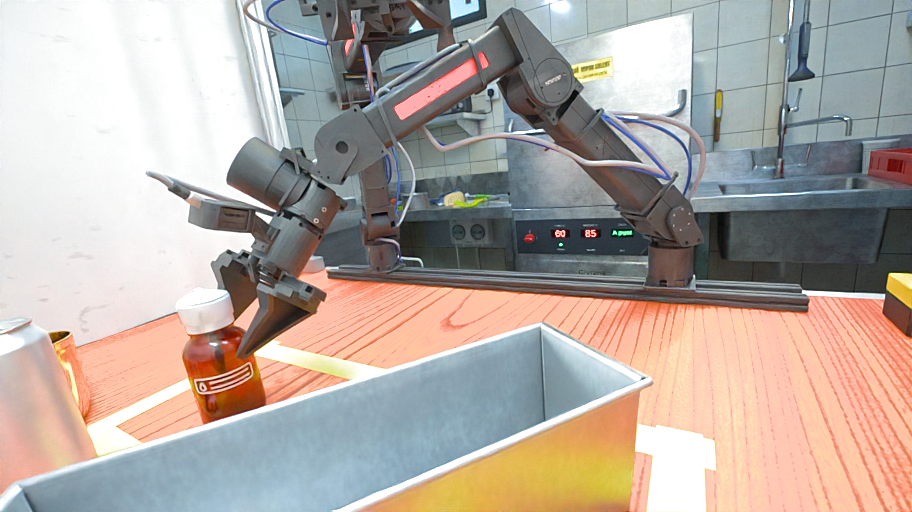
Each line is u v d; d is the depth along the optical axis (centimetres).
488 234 227.3
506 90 52.2
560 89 45.5
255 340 40.1
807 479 26.7
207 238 88.3
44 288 65.3
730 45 183.8
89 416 45.4
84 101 69.0
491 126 254.0
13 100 61.0
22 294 63.3
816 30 167.7
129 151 74.9
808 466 27.7
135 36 75.1
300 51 261.7
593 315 57.5
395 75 248.2
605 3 204.2
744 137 190.5
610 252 163.1
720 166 196.8
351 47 63.8
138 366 57.7
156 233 79.2
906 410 31.8
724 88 189.2
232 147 92.2
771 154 185.3
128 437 40.5
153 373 54.9
